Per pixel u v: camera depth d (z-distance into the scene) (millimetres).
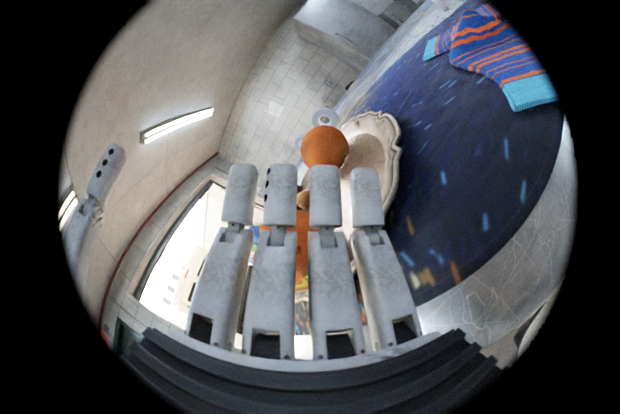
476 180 61
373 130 200
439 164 92
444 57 104
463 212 64
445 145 91
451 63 85
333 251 56
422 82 138
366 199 69
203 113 1480
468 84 72
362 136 230
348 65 1997
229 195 63
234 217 60
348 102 437
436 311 51
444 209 77
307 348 110
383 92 234
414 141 125
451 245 64
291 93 2290
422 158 109
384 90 233
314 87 2239
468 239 55
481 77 57
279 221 62
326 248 57
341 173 239
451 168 81
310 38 1477
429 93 122
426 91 127
